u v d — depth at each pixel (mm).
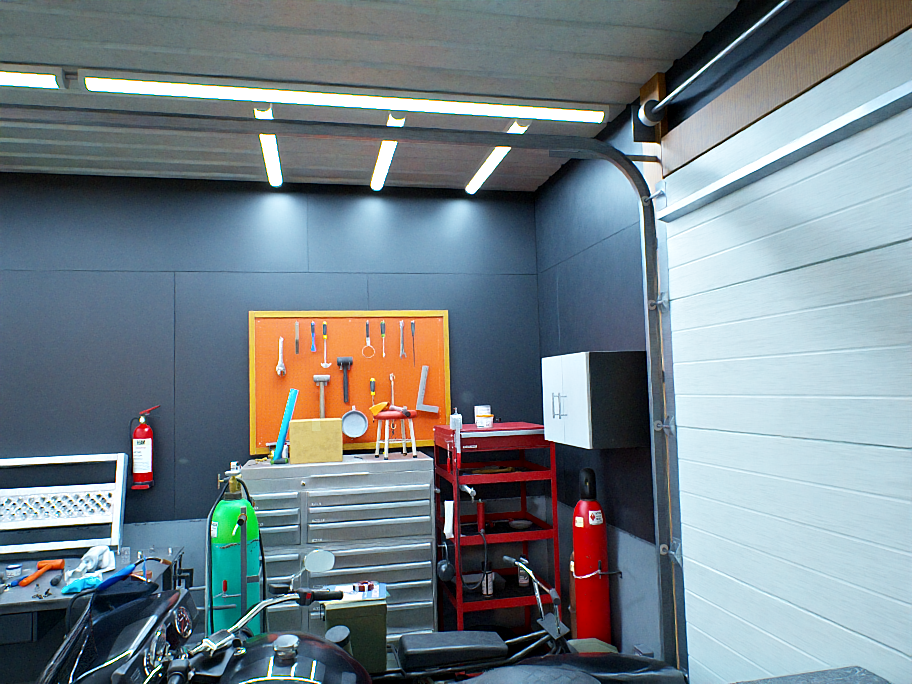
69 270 4091
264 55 2777
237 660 2149
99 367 4087
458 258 4634
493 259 4689
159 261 4206
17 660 3879
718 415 2495
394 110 3250
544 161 4158
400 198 4575
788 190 2110
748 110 2374
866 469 1829
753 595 2307
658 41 2731
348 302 4446
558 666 2517
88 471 4032
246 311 4300
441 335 4545
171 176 4234
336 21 2513
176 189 4260
